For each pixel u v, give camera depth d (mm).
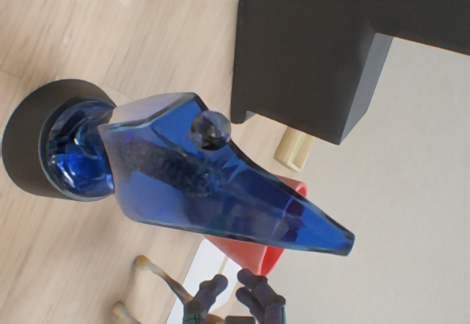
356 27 240
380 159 645
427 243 602
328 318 639
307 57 270
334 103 277
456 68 623
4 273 189
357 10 234
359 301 625
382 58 302
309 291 656
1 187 168
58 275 226
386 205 631
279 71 289
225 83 313
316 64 269
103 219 242
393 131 644
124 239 274
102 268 264
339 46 252
